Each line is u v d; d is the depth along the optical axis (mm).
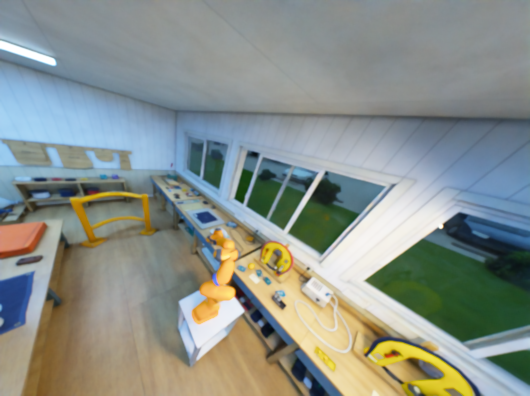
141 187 3775
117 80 1607
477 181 759
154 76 1182
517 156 674
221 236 1466
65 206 2946
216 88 1141
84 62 1220
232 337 1543
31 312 1052
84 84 2328
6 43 1108
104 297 1641
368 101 798
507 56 378
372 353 995
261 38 505
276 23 432
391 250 1090
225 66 759
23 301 1098
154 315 1582
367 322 1247
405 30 369
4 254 1353
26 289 1169
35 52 1194
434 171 853
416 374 1010
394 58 465
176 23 523
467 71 453
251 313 1638
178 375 1233
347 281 1342
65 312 1457
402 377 968
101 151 2873
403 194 961
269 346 1398
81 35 767
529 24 301
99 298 1623
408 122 888
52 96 2214
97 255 2097
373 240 1124
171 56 780
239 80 895
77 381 1106
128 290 1757
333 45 467
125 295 1702
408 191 943
